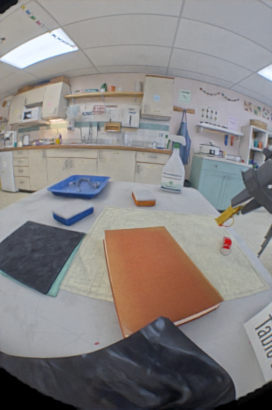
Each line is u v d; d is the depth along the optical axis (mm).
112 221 398
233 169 2039
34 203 433
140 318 129
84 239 304
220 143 2468
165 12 638
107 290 189
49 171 2109
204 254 289
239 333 107
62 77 1912
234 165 2021
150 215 456
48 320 113
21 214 348
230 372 51
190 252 296
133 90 2246
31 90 1895
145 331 105
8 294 119
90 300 166
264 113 2197
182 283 186
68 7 420
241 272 227
